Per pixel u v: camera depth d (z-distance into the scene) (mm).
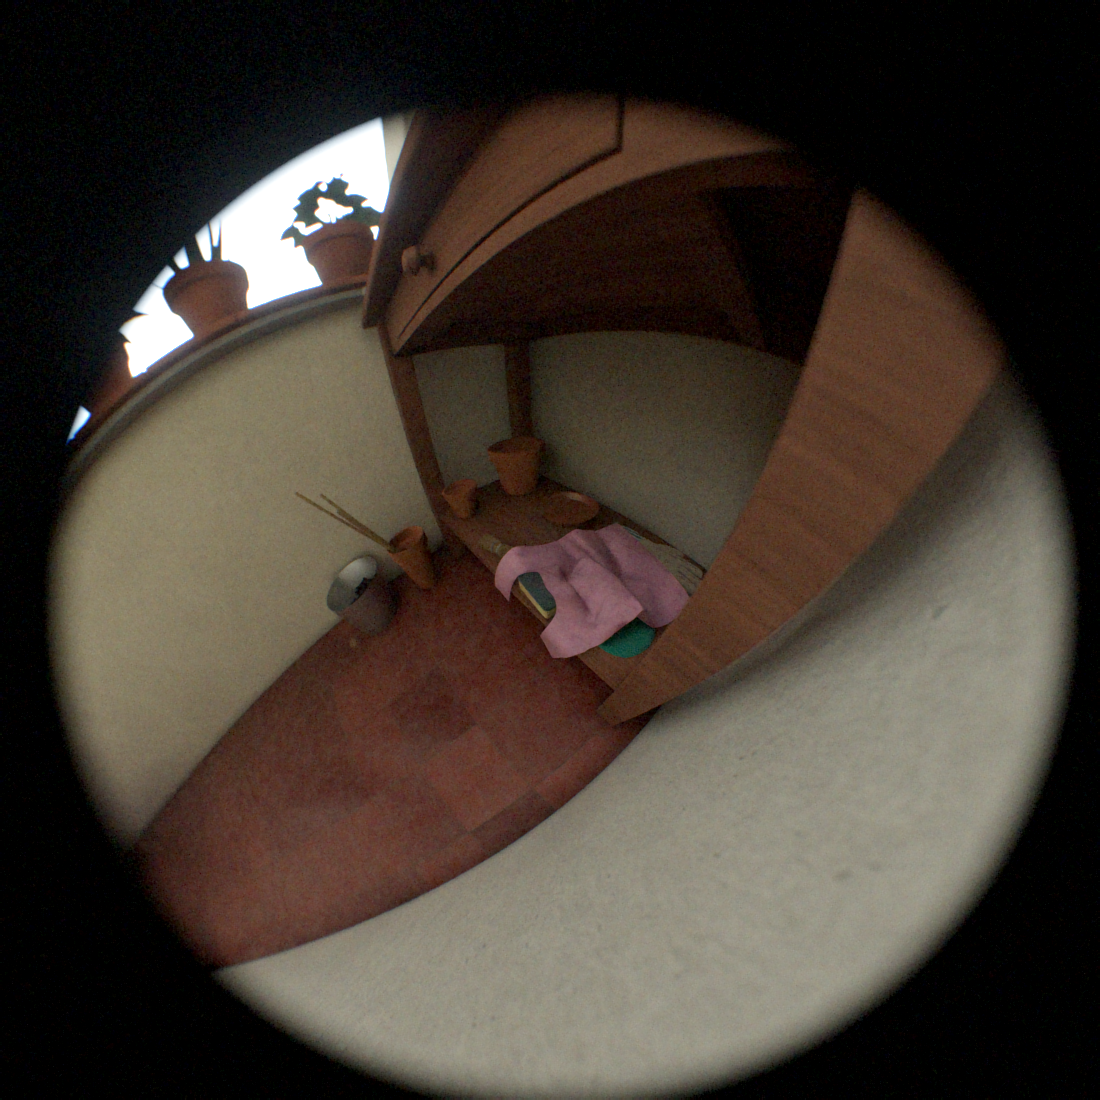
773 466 56
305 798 254
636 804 178
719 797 95
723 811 81
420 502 644
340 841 218
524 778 406
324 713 423
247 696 334
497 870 201
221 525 165
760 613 95
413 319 130
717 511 437
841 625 88
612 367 367
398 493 564
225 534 182
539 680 545
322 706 434
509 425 672
